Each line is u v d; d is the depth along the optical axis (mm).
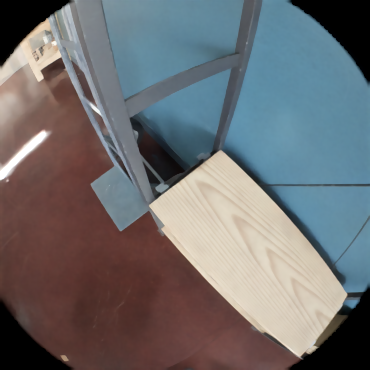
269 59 308
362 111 198
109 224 1026
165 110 861
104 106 215
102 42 134
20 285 815
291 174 481
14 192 1091
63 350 659
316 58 217
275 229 510
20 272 855
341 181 333
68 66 478
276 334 375
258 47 305
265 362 659
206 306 852
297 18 180
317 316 380
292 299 419
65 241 974
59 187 1112
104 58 152
